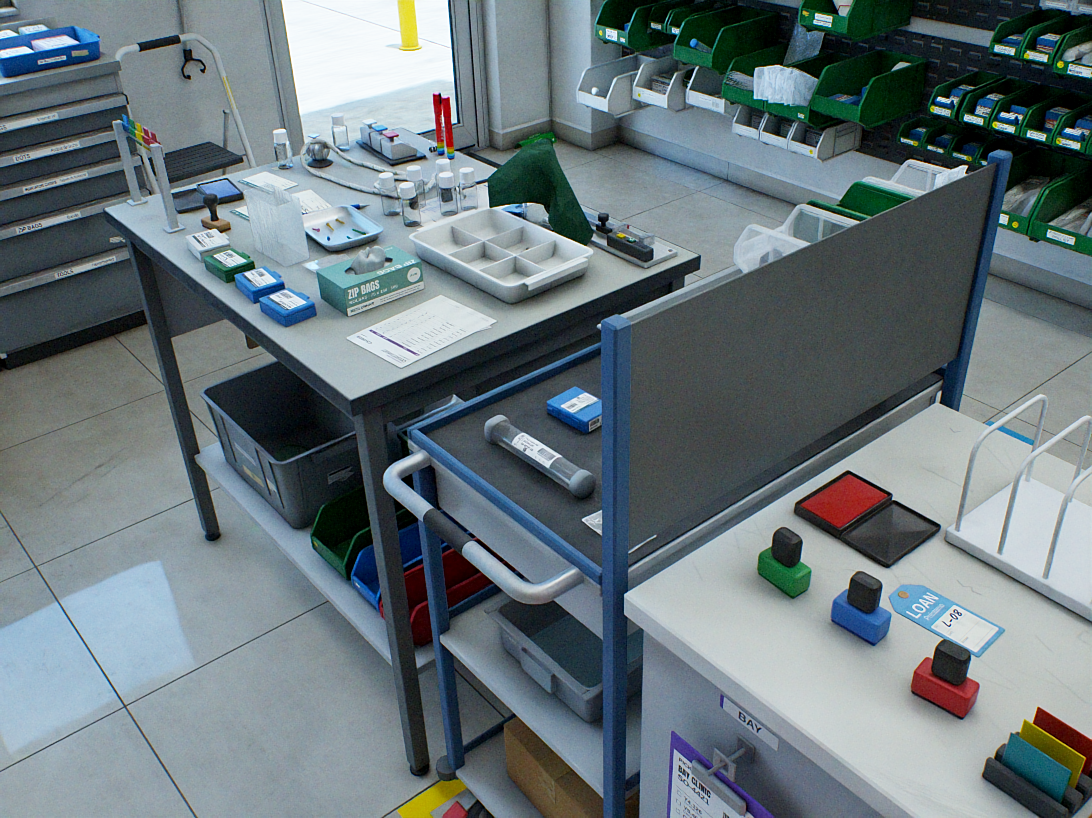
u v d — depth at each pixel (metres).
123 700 2.368
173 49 4.050
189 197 2.355
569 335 1.928
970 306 1.597
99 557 2.778
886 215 1.355
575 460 1.541
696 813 1.283
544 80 5.230
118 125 2.249
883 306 1.444
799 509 1.367
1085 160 3.520
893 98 3.805
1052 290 3.794
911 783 1.032
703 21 4.295
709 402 1.277
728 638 1.199
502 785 1.964
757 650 1.182
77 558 2.778
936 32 3.781
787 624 1.214
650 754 1.401
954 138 3.749
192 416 3.328
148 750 2.251
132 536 2.846
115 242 3.604
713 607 1.241
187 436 2.640
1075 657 1.159
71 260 3.535
